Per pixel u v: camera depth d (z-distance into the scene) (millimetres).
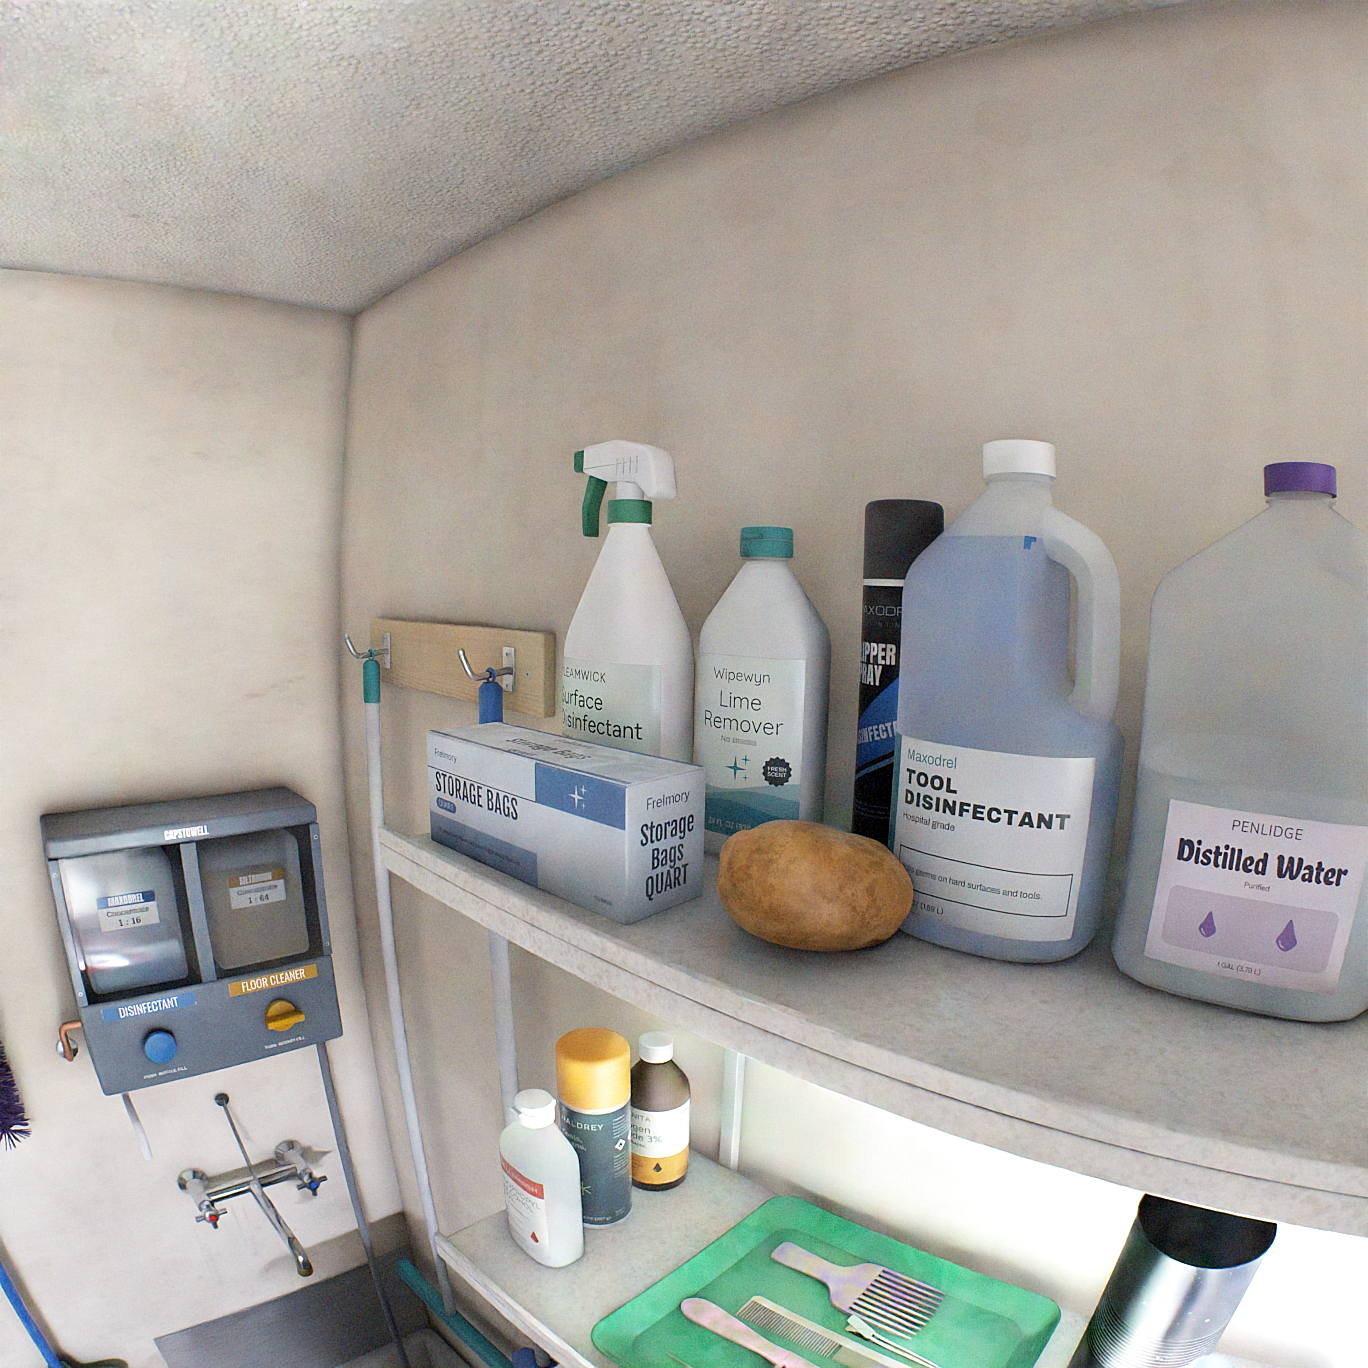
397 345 1105
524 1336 1072
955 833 385
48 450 868
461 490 985
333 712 1252
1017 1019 311
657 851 441
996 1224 529
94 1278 833
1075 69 455
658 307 749
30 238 708
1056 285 494
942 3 455
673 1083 677
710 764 545
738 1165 721
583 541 831
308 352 1162
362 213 836
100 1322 818
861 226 595
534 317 880
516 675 888
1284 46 344
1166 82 410
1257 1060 244
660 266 745
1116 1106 236
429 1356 1313
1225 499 429
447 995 1084
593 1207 612
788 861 373
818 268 626
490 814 504
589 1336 476
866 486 610
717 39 532
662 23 511
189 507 1045
